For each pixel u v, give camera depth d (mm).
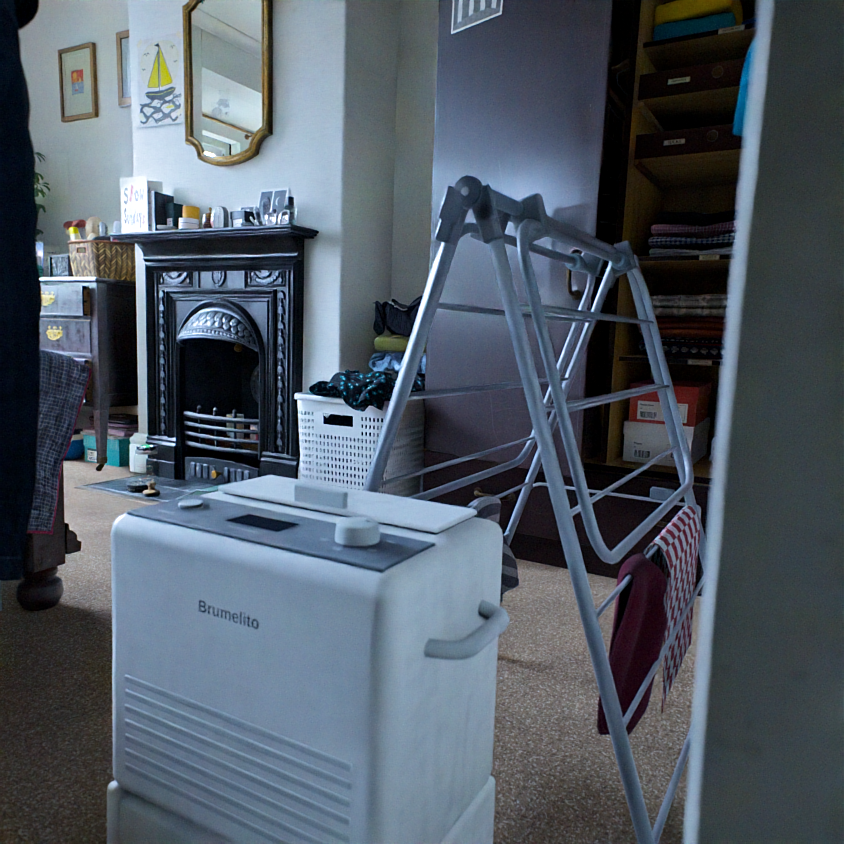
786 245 190
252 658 565
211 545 582
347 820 529
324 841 544
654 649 849
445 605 567
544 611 1673
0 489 510
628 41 2210
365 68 2487
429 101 2604
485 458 1964
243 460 3134
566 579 1900
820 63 183
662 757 1111
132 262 3105
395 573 513
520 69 1803
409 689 527
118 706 655
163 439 2946
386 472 2133
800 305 190
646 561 869
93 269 2998
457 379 2019
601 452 1901
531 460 1853
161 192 2847
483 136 1899
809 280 188
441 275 742
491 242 708
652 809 989
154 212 2752
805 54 185
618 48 2227
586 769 1071
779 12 187
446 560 567
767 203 192
